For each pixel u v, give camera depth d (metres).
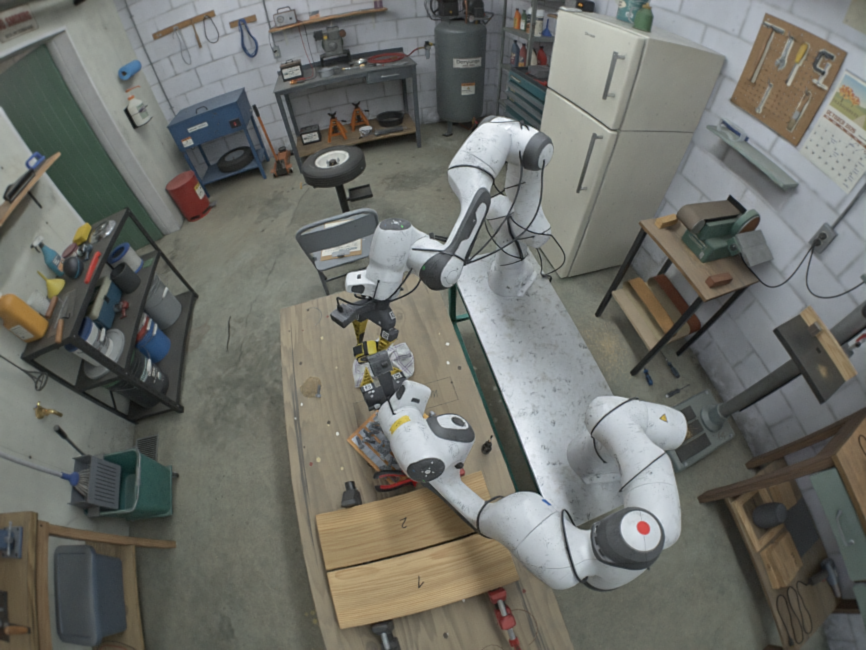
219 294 2.228
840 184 0.772
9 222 0.895
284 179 3.043
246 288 2.247
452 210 2.635
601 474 0.938
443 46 2.568
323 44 2.467
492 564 0.690
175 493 1.459
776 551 0.962
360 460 0.901
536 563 0.458
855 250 0.789
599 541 0.436
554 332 1.245
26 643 0.348
